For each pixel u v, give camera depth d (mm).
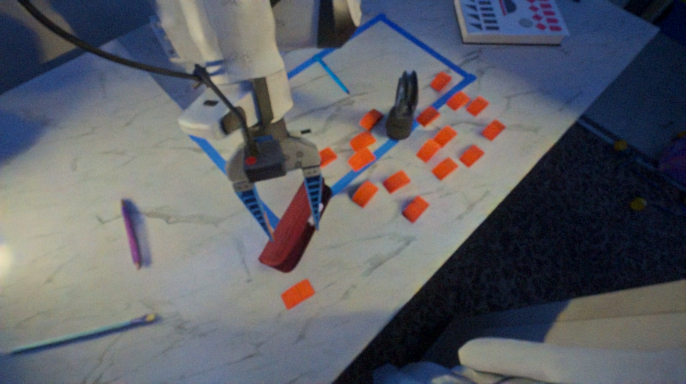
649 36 783
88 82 681
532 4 772
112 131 628
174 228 543
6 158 596
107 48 727
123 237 535
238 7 296
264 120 347
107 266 513
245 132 313
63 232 536
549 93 695
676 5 2129
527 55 745
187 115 334
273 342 470
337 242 539
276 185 583
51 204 558
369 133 625
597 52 754
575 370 231
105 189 573
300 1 352
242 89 333
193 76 330
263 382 448
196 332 474
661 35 2006
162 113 649
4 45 704
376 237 544
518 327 656
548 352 273
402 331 1227
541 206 1471
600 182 1533
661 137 1658
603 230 1425
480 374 410
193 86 357
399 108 566
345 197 576
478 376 416
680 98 1779
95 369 451
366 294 503
